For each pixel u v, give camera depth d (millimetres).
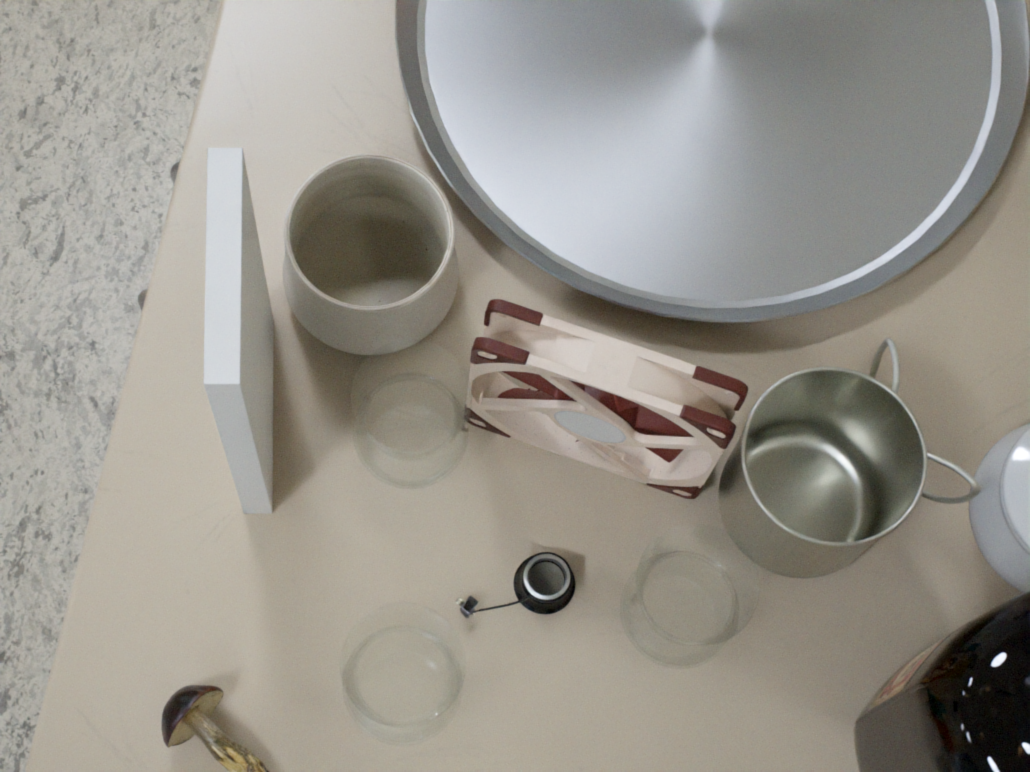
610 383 849
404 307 916
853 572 948
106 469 958
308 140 1012
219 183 776
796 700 929
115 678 928
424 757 919
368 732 922
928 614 943
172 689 927
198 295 985
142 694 926
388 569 945
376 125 1015
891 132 1015
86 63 1992
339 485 957
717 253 993
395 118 1016
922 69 1026
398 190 965
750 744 923
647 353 854
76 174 1956
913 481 885
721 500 938
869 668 934
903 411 882
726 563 949
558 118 1014
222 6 1034
